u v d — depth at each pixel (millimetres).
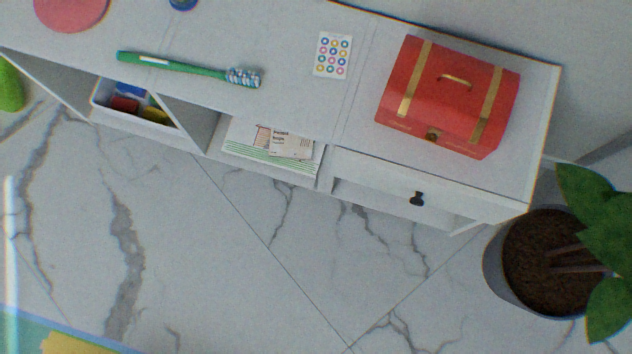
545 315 1361
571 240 1396
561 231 1401
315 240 1641
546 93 1084
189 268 1624
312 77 1092
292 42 1108
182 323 1590
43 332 1579
